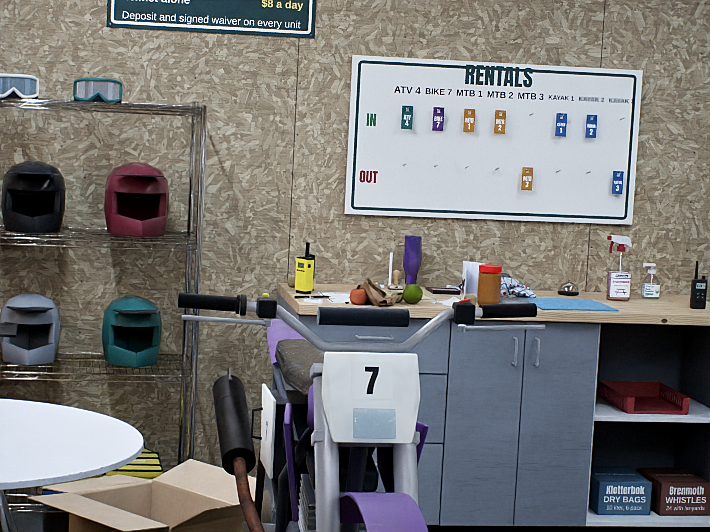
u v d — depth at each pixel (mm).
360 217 6841
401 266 6892
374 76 6765
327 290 6631
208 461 6855
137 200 6603
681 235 7072
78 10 6564
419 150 6829
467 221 6915
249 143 6733
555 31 6883
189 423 6350
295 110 6747
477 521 6440
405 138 6814
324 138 6779
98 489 5708
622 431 7107
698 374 6927
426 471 6384
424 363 6334
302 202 6795
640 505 6663
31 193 6341
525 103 6878
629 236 7035
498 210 6912
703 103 7021
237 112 6711
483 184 6889
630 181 6989
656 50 6962
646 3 6931
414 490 3687
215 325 6795
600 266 7030
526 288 6721
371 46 6767
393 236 6872
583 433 6468
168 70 6647
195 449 6841
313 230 6815
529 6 6853
